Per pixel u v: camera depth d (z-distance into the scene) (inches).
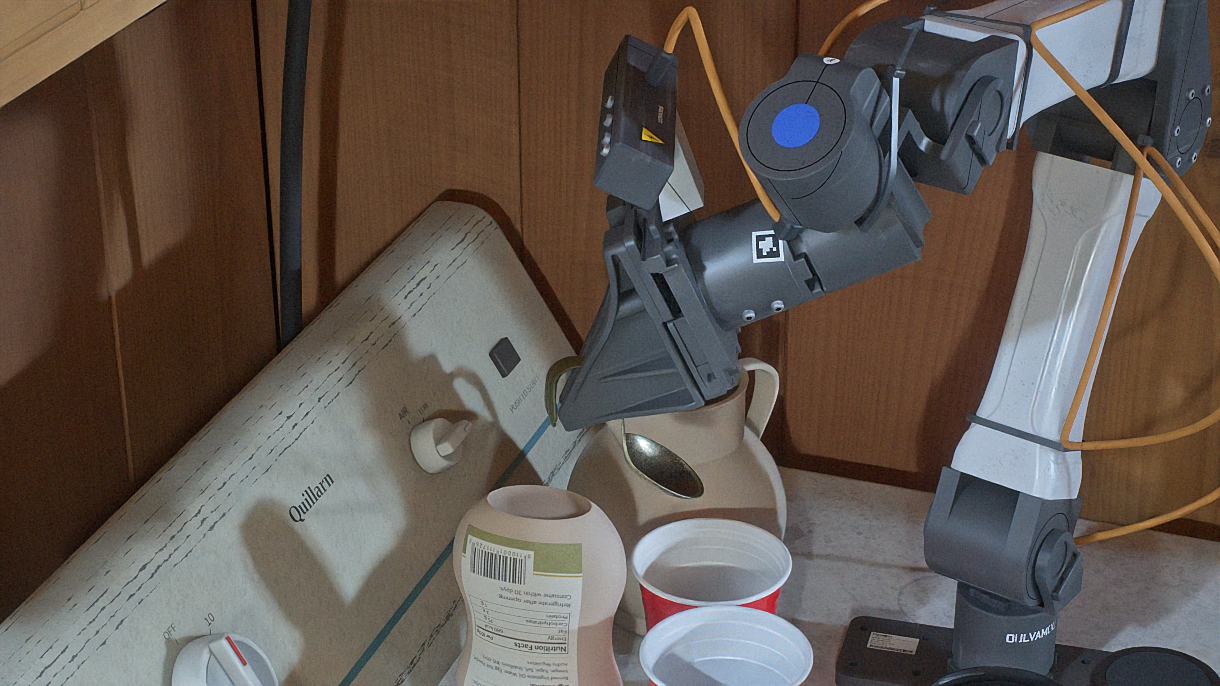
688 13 45.67
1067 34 50.38
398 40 70.51
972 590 58.27
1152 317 66.30
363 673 56.86
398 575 59.25
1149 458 68.20
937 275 67.94
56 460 64.84
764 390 62.49
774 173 43.85
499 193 71.62
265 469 56.53
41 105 61.45
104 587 51.26
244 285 73.87
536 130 70.26
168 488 54.72
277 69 72.34
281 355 60.48
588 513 53.45
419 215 72.90
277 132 73.32
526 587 53.39
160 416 70.03
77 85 62.95
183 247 69.79
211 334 72.29
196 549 53.63
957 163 46.31
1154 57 53.55
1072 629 61.85
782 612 62.58
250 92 72.30
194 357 71.48
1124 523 69.36
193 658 51.47
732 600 54.81
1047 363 55.61
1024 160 65.57
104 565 51.88
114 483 68.05
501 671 54.68
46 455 64.31
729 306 46.91
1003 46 47.27
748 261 46.52
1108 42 52.12
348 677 56.31
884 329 69.25
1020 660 58.12
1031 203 66.04
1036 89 49.71
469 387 64.61
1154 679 47.78
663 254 45.99
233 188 72.20
